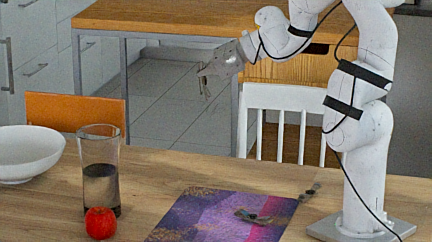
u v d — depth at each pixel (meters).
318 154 3.443
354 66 2.055
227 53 2.457
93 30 3.244
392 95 3.864
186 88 5.601
